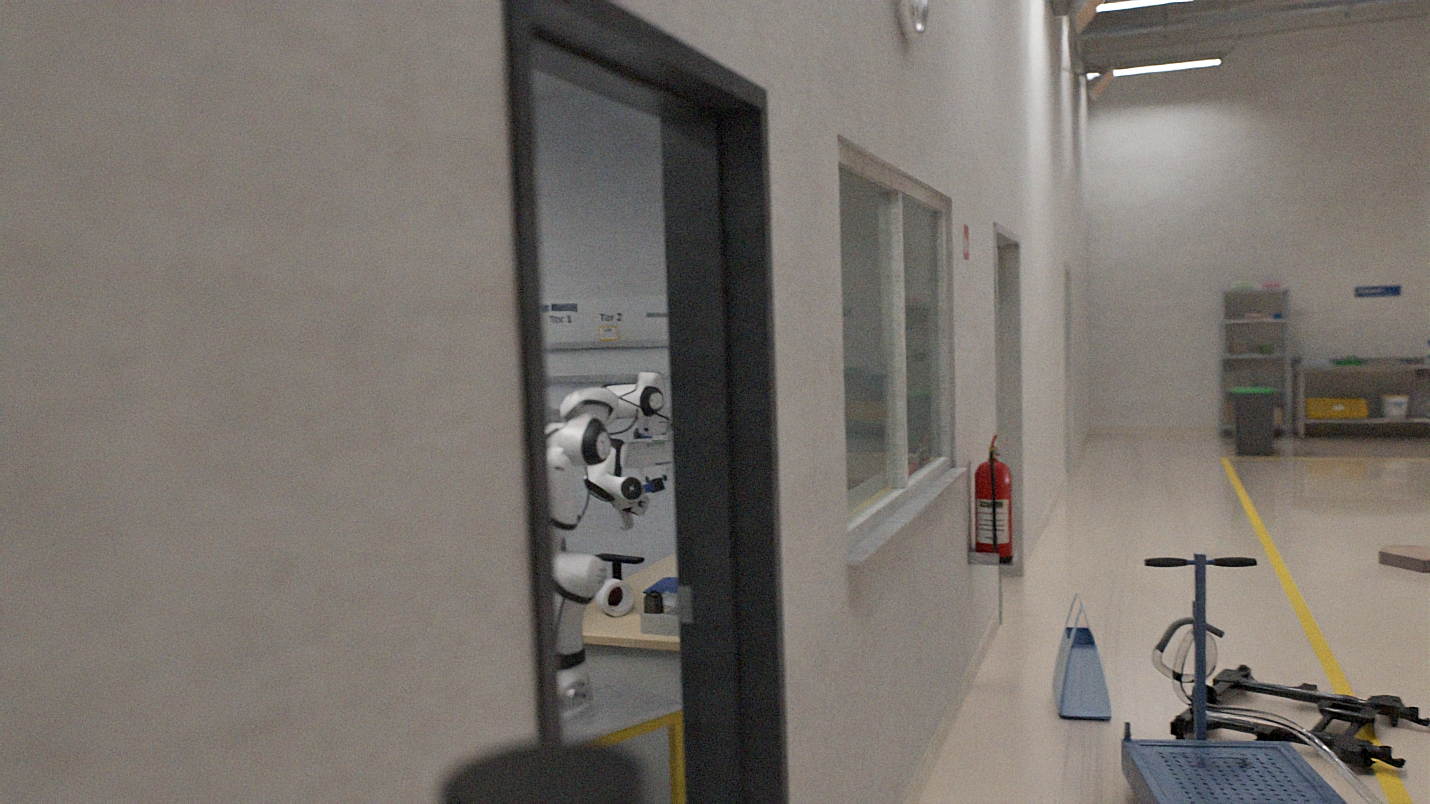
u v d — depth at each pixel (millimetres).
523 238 1390
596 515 5795
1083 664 4483
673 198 2337
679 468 2383
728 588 2350
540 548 1425
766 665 2350
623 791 785
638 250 5585
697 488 2356
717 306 2306
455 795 788
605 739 2654
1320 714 4278
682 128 2301
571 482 2779
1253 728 4163
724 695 2374
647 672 3222
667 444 3302
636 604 3596
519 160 1383
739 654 2370
